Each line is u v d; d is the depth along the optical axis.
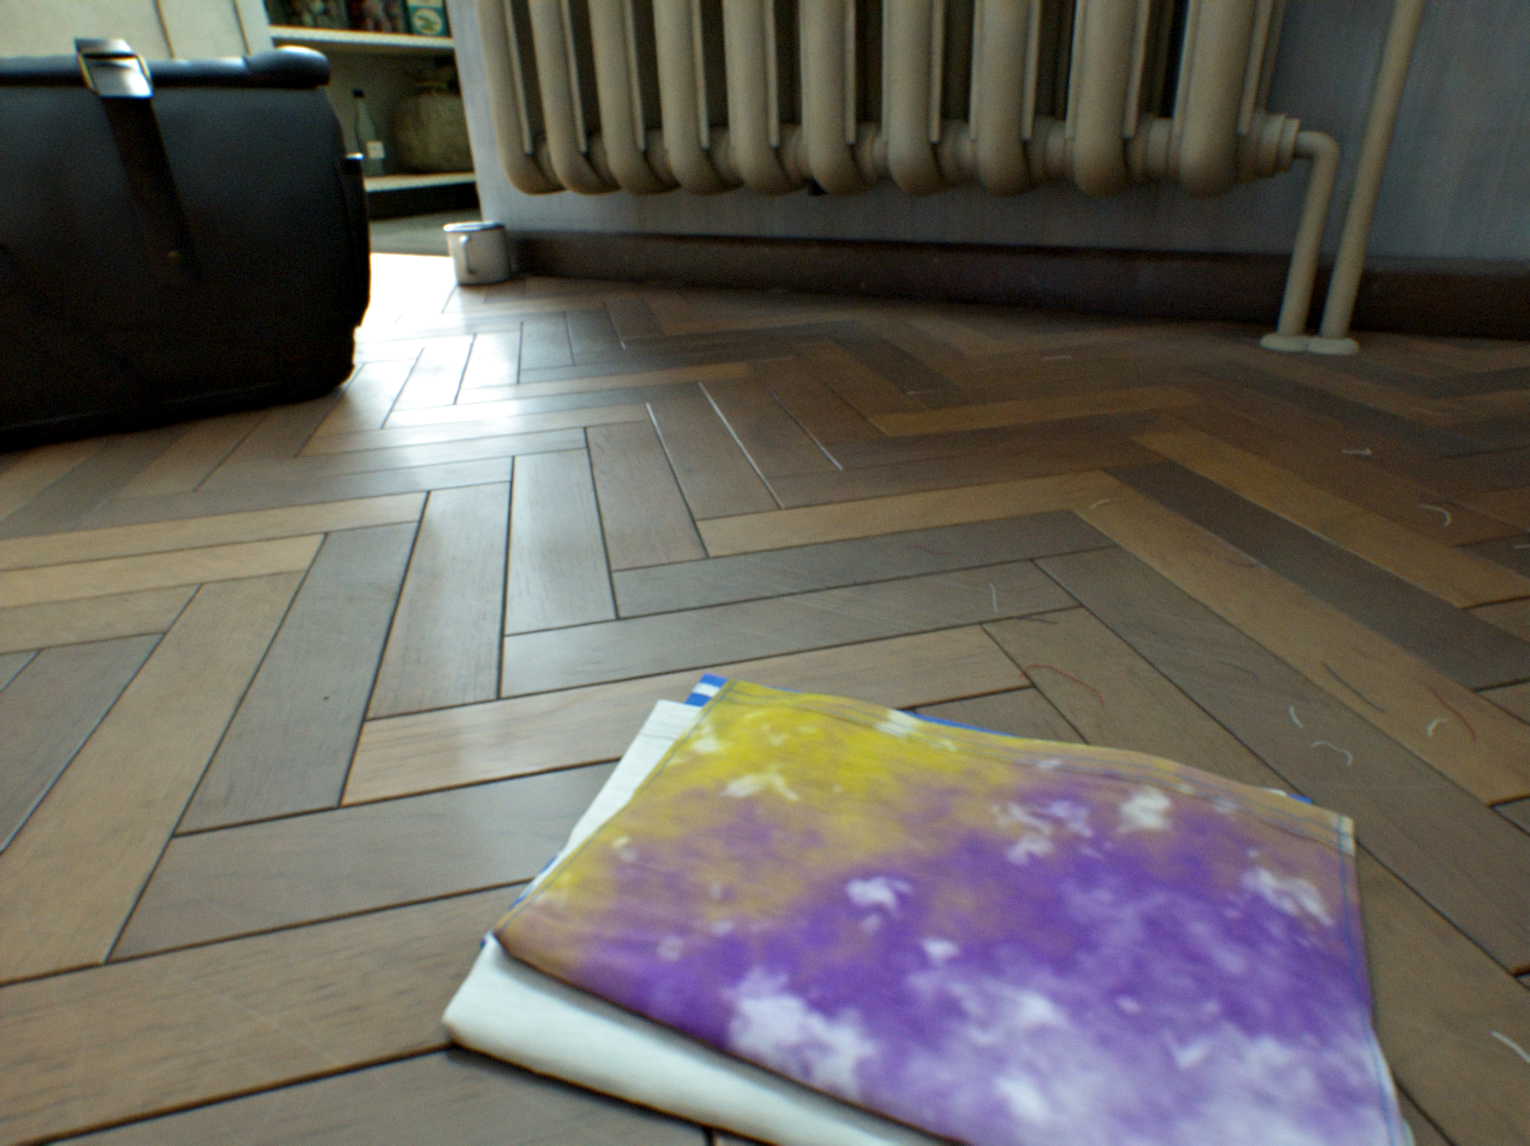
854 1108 0.199
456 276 1.384
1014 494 0.538
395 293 1.336
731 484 0.570
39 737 0.350
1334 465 0.562
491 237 1.356
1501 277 0.820
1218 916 0.236
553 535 0.509
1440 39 0.788
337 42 2.323
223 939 0.257
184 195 0.696
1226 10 0.717
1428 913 0.249
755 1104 0.202
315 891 0.272
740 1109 0.202
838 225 1.150
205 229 0.708
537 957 0.231
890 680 0.365
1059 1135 0.186
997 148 0.848
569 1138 0.202
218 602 0.448
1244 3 0.713
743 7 0.922
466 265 1.333
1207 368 0.785
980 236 1.063
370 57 2.679
